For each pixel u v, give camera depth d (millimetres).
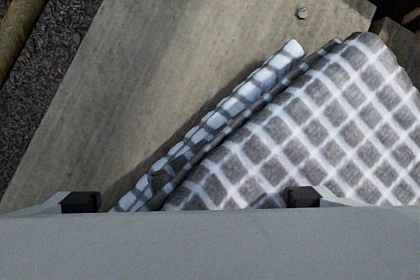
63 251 71
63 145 182
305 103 149
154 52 193
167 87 195
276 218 85
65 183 182
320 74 153
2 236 77
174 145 196
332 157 151
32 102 871
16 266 65
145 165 192
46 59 875
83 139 184
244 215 87
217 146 151
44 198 179
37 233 78
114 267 65
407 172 158
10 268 65
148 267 65
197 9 200
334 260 66
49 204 123
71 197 131
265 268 64
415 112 161
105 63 187
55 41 885
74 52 896
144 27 192
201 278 61
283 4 213
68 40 893
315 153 150
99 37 186
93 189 185
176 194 131
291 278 61
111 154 188
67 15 888
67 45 892
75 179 183
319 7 219
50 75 882
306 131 149
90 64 185
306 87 151
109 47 188
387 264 65
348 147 153
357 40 160
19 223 84
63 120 182
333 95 152
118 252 70
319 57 170
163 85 195
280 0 212
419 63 237
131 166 190
